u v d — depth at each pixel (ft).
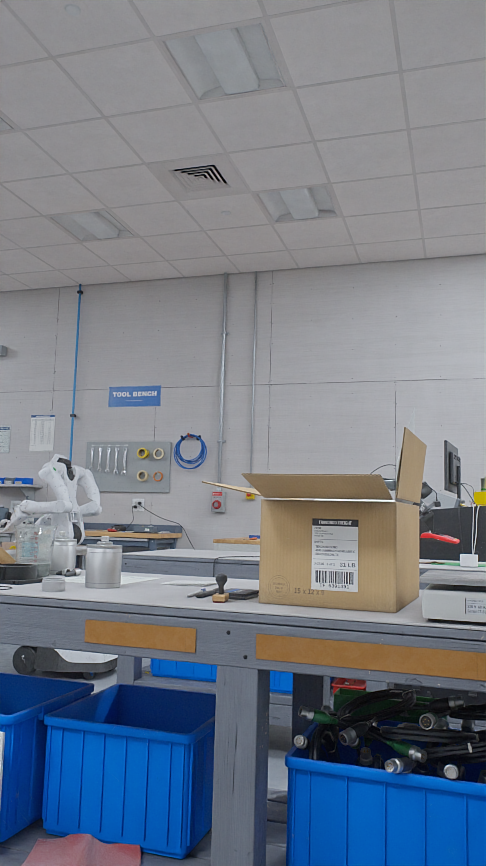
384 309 22.327
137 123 14.979
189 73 13.395
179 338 24.293
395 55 12.564
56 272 24.385
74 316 25.629
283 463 22.680
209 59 12.853
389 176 16.941
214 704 6.589
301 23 11.823
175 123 14.938
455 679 4.242
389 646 4.384
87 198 18.600
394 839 4.650
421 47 12.330
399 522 4.951
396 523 4.847
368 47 12.373
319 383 22.654
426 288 22.020
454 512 14.861
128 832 5.423
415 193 17.776
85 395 25.098
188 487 23.532
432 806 4.599
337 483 4.691
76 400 25.181
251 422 23.057
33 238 21.422
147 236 21.000
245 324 23.644
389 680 4.365
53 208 19.270
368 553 4.889
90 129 15.262
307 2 11.338
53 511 15.471
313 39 12.208
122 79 13.480
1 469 25.744
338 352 22.593
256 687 4.638
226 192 18.011
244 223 19.895
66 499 15.450
